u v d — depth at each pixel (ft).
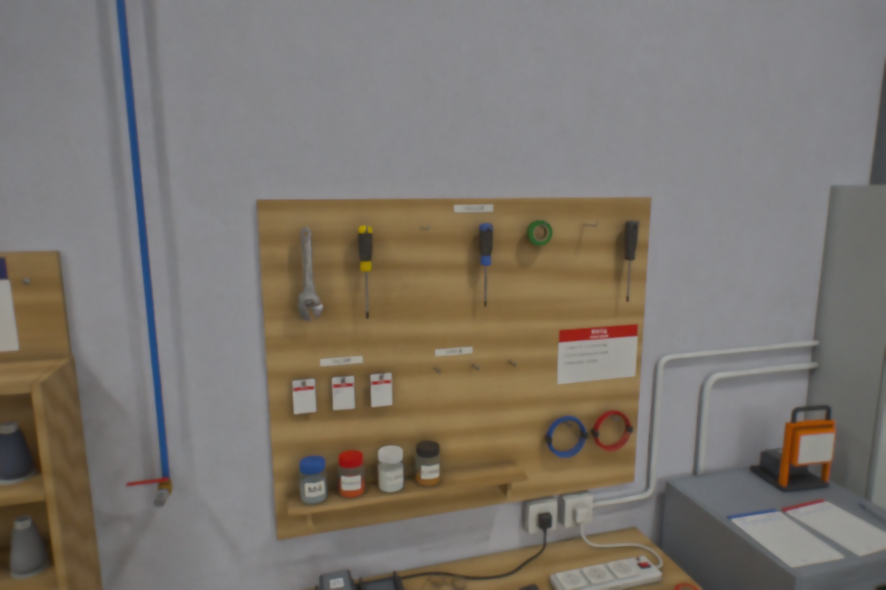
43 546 3.824
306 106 4.156
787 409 5.968
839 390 5.646
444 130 4.467
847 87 5.479
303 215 4.229
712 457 5.795
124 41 3.643
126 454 4.218
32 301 3.841
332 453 4.606
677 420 5.590
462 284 4.670
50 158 3.770
